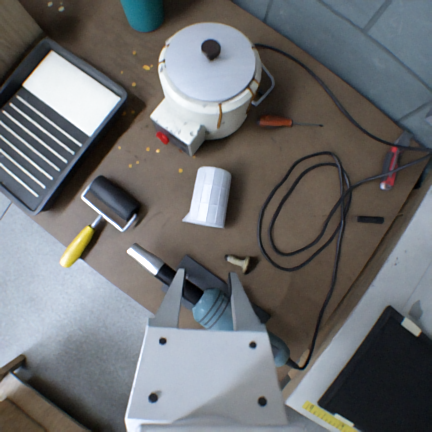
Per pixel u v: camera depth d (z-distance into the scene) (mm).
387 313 534
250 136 545
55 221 523
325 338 569
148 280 528
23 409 1205
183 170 537
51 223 522
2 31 435
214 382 166
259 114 548
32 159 491
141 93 538
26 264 1385
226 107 400
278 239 542
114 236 528
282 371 534
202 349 189
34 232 1393
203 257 534
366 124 558
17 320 1373
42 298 1384
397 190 557
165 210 534
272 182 545
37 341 1375
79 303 1393
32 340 1374
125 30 541
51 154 497
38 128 500
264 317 530
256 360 184
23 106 502
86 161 529
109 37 539
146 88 539
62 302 1389
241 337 202
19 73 485
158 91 540
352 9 415
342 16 441
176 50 386
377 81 520
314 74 549
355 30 450
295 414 1426
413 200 597
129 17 501
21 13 442
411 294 552
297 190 547
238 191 541
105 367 1389
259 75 406
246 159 544
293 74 554
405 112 538
